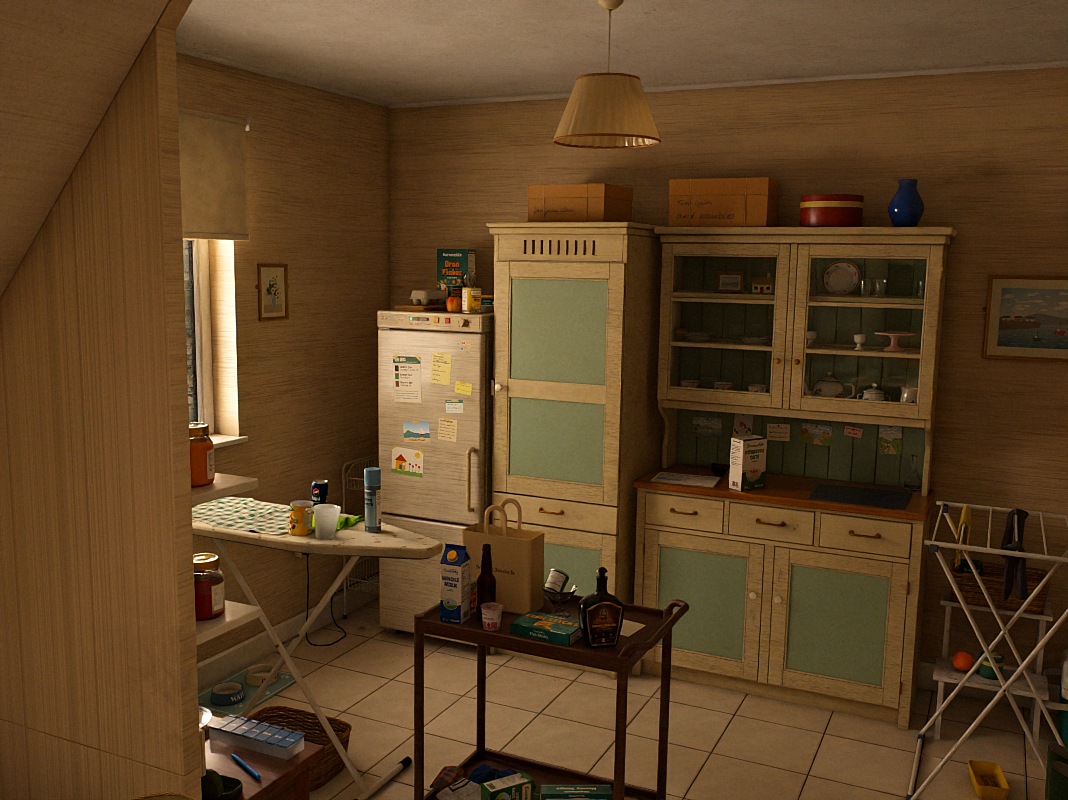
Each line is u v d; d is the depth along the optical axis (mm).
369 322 5104
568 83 4445
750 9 3115
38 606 1752
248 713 3735
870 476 4273
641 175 4582
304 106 4511
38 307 1659
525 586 3032
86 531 1675
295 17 3313
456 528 4511
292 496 4646
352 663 4470
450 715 3974
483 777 3202
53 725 1775
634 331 4226
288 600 4678
